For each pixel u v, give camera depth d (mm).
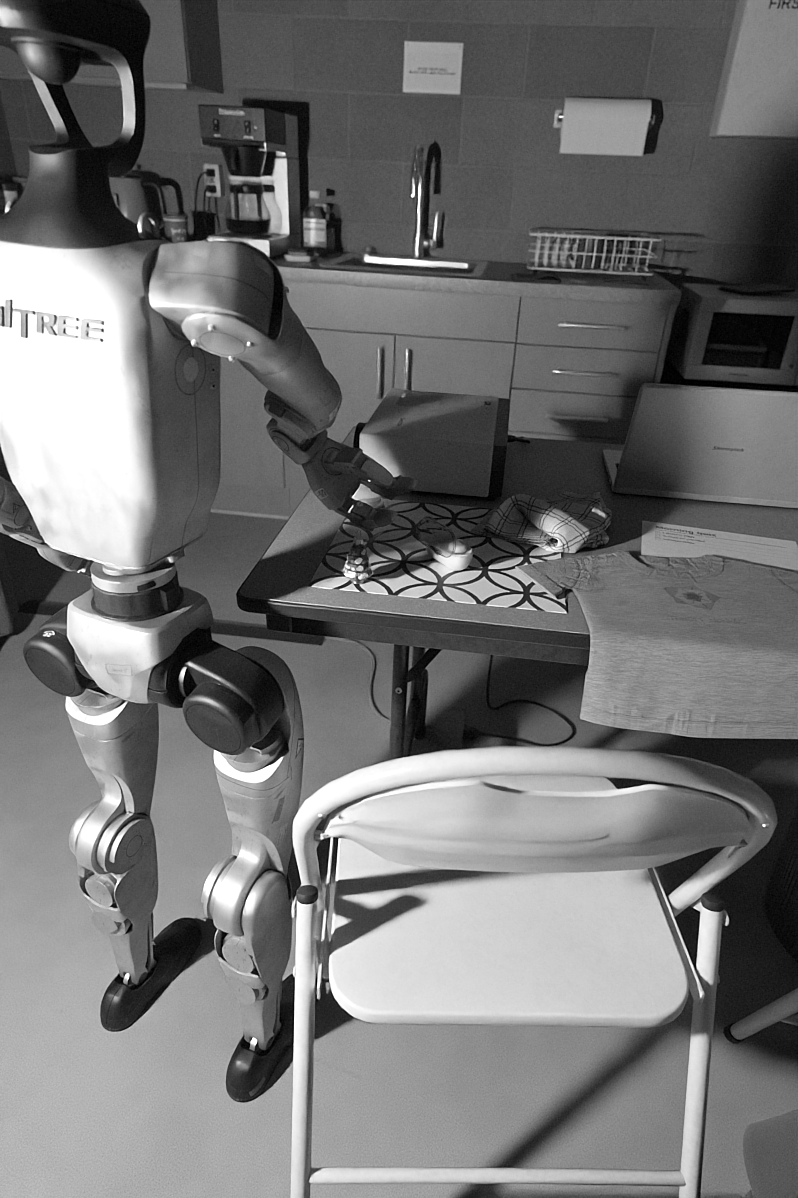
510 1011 778
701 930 829
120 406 647
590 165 2730
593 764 587
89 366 636
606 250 2848
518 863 715
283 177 2650
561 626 878
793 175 2668
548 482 1301
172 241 2666
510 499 1105
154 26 2434
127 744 1005
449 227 2882
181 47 2450
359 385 2613
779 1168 692
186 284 609
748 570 1021
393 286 2411
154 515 701
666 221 2780
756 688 857
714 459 1187
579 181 2757
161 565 820
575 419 2527
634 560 1031
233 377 2661
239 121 2382
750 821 701
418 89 2691
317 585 937
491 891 912
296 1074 830
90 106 2861
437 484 1203
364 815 652
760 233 2760
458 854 696
